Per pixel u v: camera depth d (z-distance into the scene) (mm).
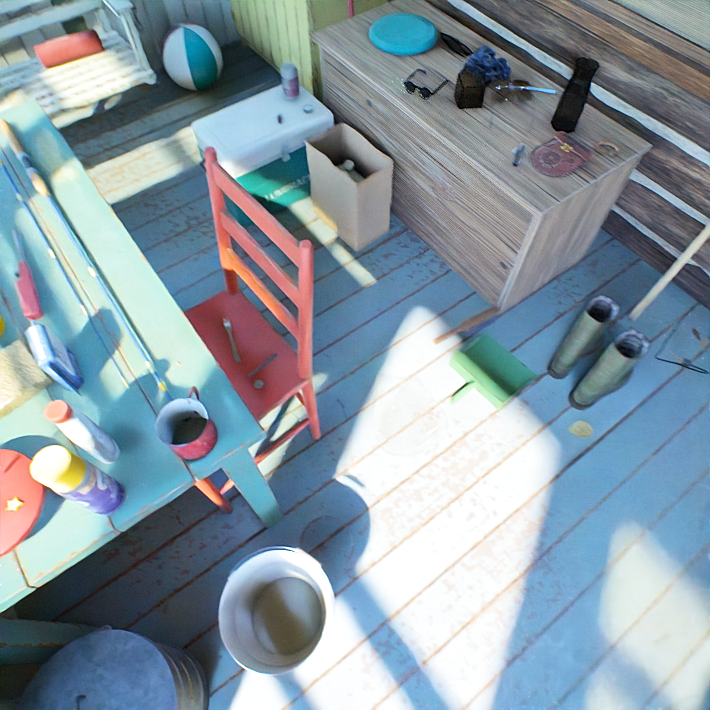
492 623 1418
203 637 1403
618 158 1558
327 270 2055
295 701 1328
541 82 1757
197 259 2086
